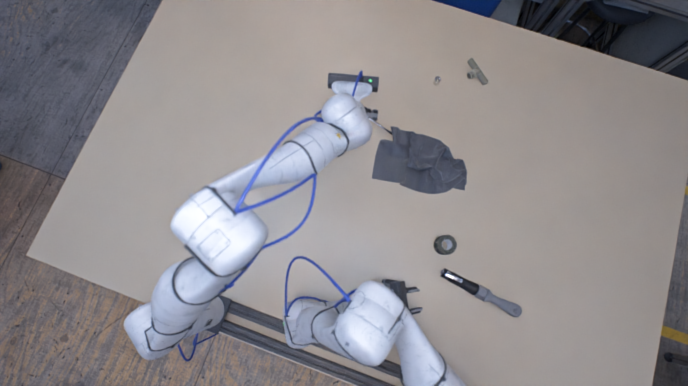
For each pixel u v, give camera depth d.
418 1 1.259
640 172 1.129
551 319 1.037
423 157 1.134
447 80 1.196
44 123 1.973
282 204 1.109
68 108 1.991
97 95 2.007
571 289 1.055
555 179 1.124
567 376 1.005
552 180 1.124
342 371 0.981
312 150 0.553
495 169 1.131
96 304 1.772
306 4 1.258
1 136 1.958
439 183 1.110
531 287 1.056
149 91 1.189
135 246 1.083
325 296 1.052
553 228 1.092
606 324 1.034
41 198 1.885
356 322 0.498
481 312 1.042
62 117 1.980
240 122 1.166
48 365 1.713
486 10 1.622
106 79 2.028
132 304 1.772
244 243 0.431
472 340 1.026
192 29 1.238
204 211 0.427
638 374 1.006
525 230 1.091
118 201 1.112
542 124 1.163
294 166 0.535
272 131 1.159
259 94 1.186
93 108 1.991
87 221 1.099
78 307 1.769
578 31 2.087
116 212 1.105
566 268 1.067
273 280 1.062
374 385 0.979
